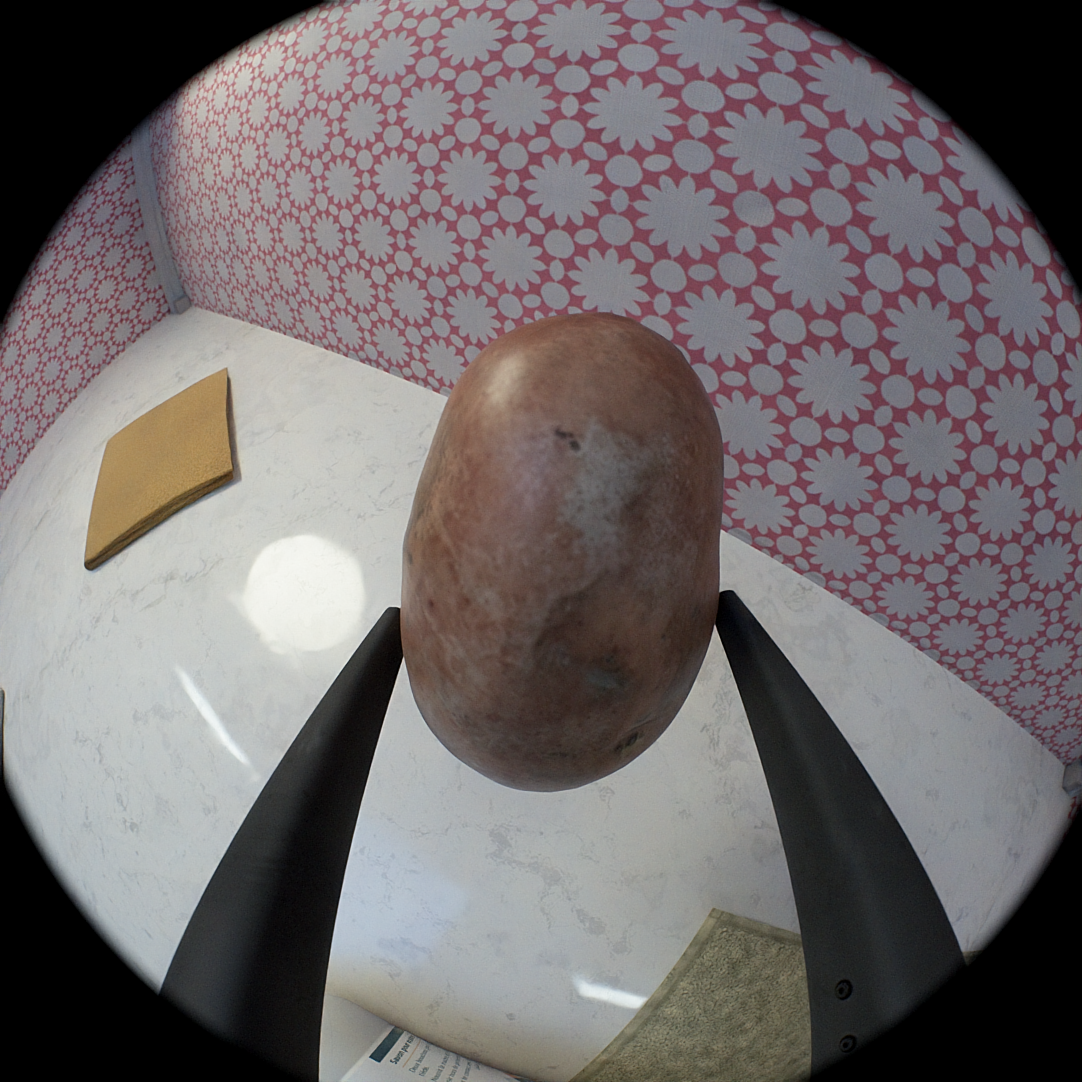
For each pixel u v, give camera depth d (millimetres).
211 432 308
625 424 65
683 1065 99
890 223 102
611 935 159
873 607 253
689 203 150
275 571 257
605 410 64
